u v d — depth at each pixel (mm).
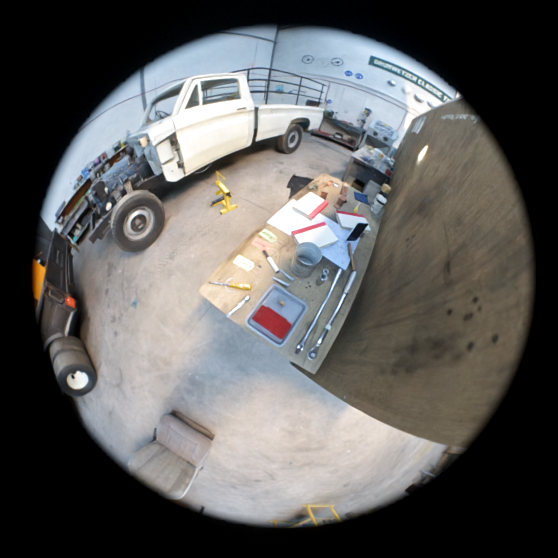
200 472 495
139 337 1094
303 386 1169
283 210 883
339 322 652
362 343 446
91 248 1349
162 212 1447
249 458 745
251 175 2320
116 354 915
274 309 643
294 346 591
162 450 414
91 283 1133
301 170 2569
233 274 688
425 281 298
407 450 665
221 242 1681
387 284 517
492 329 61
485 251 111
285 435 926
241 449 793
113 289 1217
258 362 1225
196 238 1668
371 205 1060
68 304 389
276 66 1929
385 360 289
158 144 807
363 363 365
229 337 1284
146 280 1364
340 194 1058
